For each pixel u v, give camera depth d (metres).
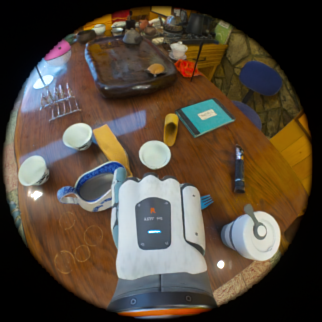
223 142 0.462
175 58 0.691
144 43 0.677
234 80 1.132
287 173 0.428
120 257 0.083
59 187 0.351
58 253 0.280
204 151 0.439
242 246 0.225
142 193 0.121
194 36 0.886
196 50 0.949
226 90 1.273
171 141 0.442
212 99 0.543
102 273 0.273
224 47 1.006
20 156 0.379
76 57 0.660
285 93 0.807
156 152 0.404
